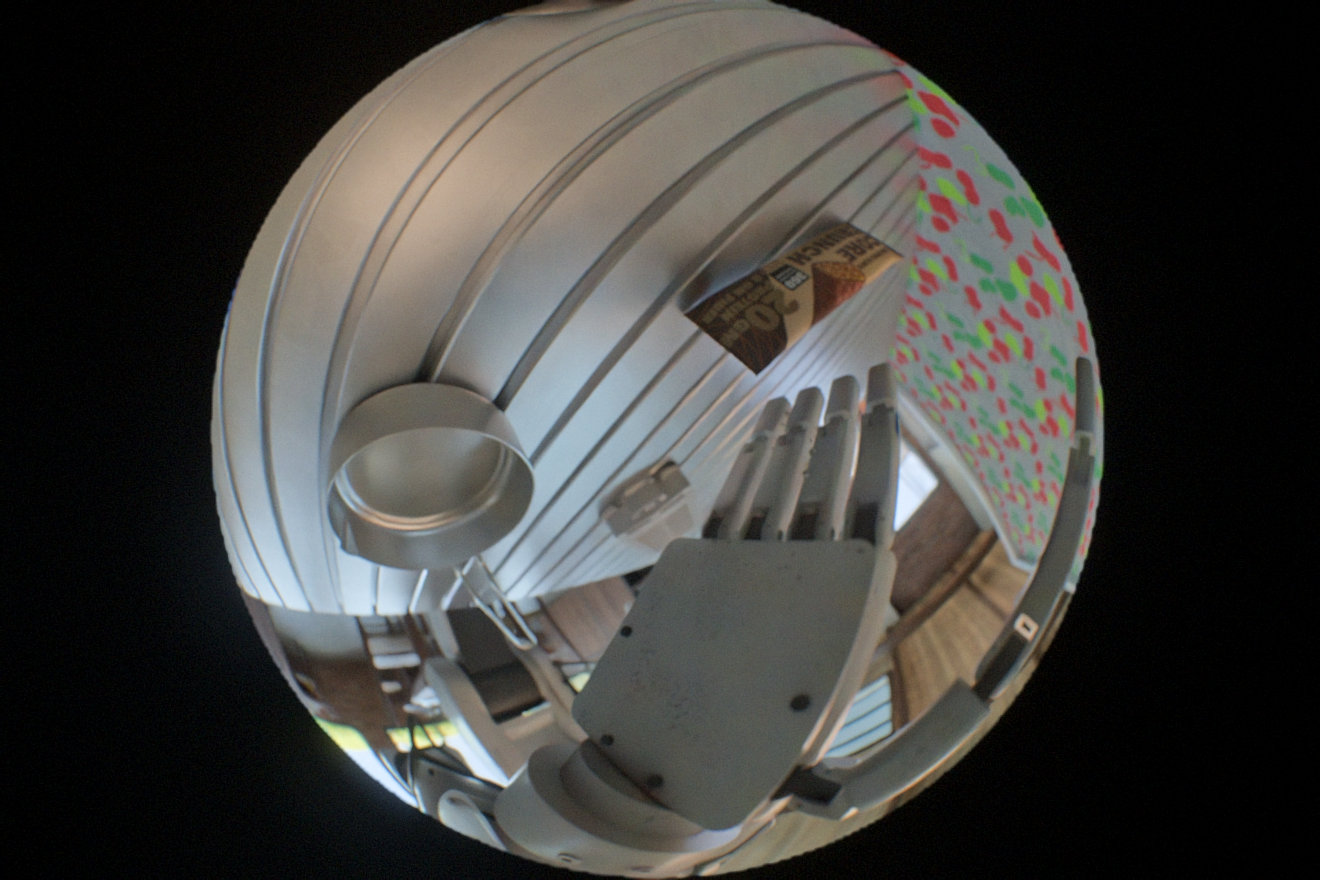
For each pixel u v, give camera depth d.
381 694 0.534
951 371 0.483
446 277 0.090
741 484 0.126
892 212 0.219
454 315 0.114
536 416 0.175
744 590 0.076
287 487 0.072
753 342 0.160
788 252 0.182
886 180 0.176
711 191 0.125
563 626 3.226
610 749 0.054
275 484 0.064
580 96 0.059
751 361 0.159
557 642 3.250
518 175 0.077
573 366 0.165
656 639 0.083
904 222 0.250
